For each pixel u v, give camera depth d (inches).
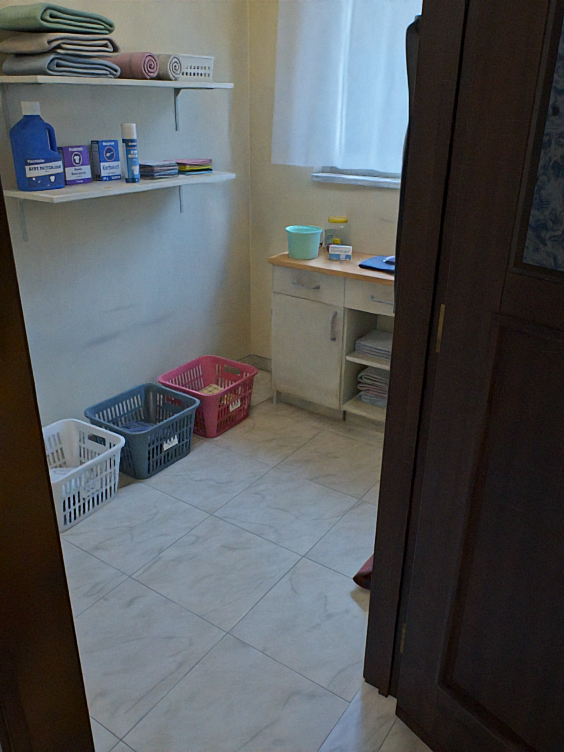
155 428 99.46
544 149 38.22
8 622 18.15
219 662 70.11
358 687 67.37
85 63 82.04
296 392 124.05
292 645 72.43
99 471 92.64
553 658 46.85
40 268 94.54
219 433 116.89
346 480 103.95
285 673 68.88
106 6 93.15
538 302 40.20
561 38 35.88
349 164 111.42
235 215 129.66
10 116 85.05
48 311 97.55
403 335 51.33
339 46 108.76
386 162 114.69
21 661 18.92
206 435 115.93
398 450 55.39
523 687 49.93
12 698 18.98
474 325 44.59
